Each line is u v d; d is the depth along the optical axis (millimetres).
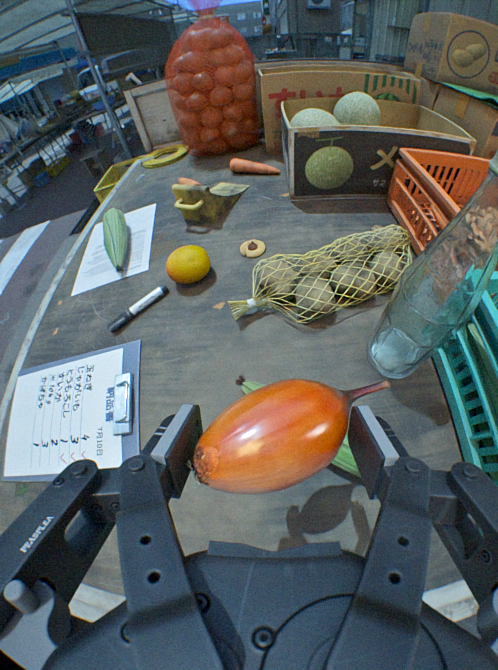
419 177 420
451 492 60
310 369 364
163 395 352
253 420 90
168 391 355
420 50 530
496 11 1402
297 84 578
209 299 444
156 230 575
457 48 424
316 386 110
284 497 274
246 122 725
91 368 375
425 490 57
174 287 466
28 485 268
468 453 261
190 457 93
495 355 228
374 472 78
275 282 386
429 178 379
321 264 418
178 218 595
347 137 456
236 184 663
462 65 463
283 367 368
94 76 1497
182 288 463
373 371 356
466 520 60
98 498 56
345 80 565
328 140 463
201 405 343
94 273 510
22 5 746
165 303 446
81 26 1166
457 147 452
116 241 492
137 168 834
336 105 575
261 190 638
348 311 414
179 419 93
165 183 720
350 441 108
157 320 426
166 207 632
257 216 571
